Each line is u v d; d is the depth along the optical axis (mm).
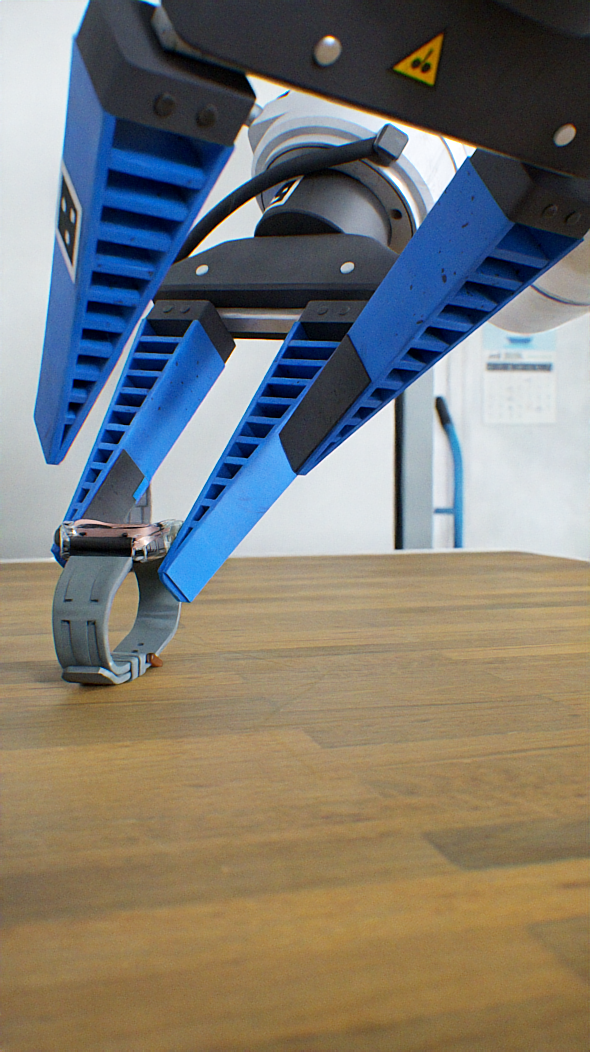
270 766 253
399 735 283
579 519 2724
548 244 303
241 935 160
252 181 453
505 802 225
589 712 310
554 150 260
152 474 420
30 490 963
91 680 339
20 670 379
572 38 232
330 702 324
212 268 448
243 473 366
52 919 166
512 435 2658
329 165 431
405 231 455
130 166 222
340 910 169
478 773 247
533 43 229
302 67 213
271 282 424
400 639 449
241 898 174
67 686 350
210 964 150
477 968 149
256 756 262
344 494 1048
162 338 435
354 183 439
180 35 202
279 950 155
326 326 399
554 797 228
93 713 310
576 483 2716
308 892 176
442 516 2421
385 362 321
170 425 426
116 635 461
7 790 234
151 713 310
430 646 430
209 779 242
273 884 180
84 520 378
